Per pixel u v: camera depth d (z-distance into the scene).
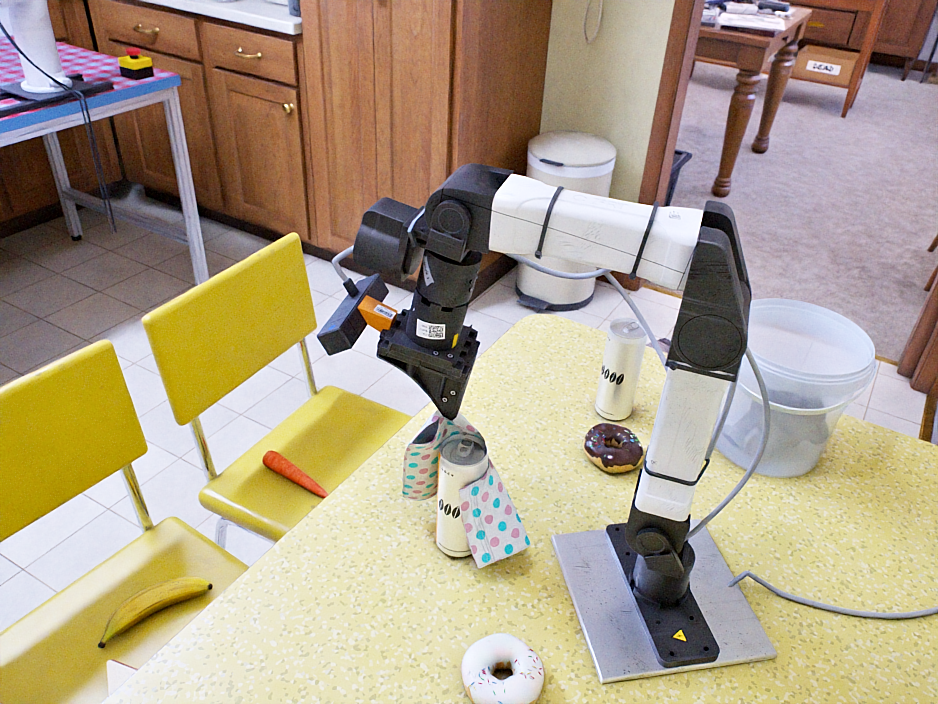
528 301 2.858
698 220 0.673
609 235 0.679
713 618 0.898
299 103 2.694
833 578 0.968
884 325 2.953
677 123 2.757
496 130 2.645
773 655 0.863
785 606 0.929
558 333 1.394
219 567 1.270
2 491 1.094
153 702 0.786
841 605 0.935
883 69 6.274
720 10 3.820
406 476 0.926
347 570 0.935
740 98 3.599
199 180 3.136
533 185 0.710
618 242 0.679
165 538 1.313
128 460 1.250
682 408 0.750
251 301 1.422
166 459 2.139
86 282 2.880
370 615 0.885
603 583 0.930
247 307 1.416
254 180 2.973
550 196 0.692
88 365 1.153
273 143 2.830
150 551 1.289
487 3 2.330
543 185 0.712
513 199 0.685
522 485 1.071
